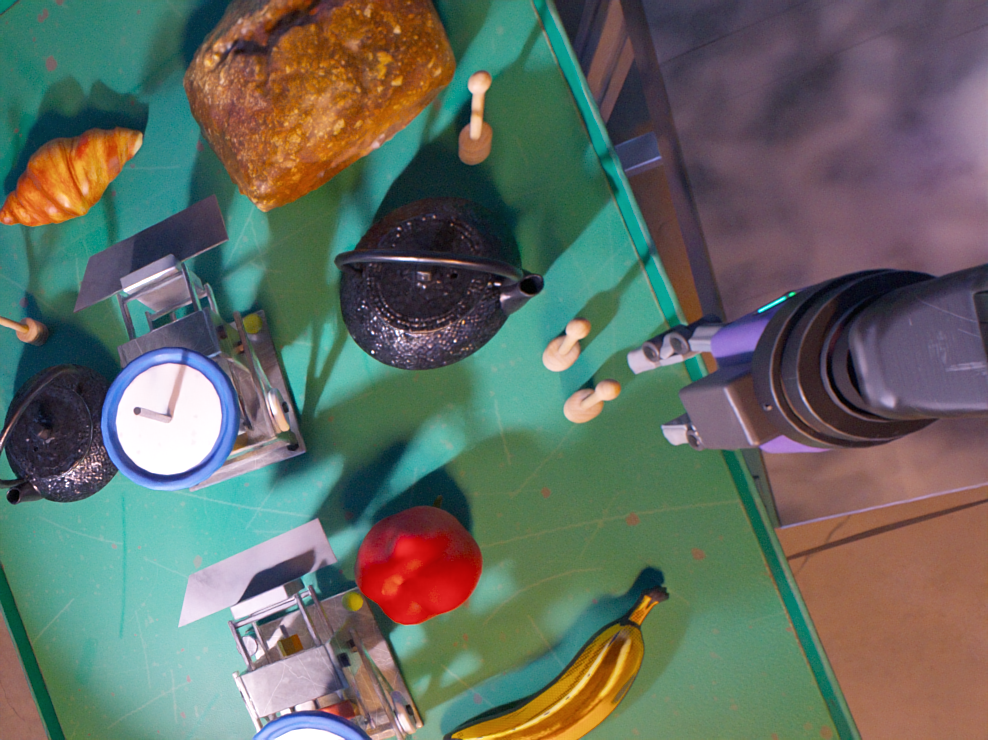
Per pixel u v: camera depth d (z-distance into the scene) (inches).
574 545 23.35
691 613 22.39
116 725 29.83
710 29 23.17
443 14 23.30
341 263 21.50
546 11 21.72
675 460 22.17
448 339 22.35
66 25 27.86
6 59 28.87
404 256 19.98
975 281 10.37
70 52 27.90
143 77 26.97
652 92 24.86
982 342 10.80
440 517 22.95
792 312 13.02
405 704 23.17
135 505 28.65
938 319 11.14
